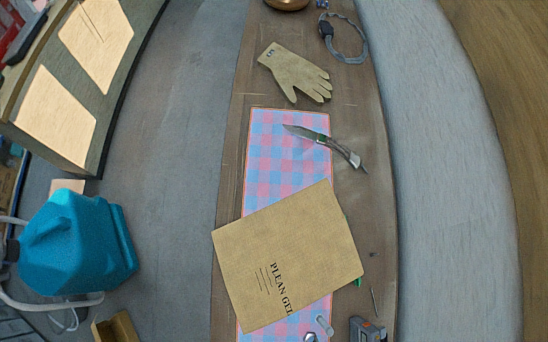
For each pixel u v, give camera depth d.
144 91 1.425
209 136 1.312
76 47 0.759
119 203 1.144
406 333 0.341
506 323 0.116
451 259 0.258
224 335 0.361
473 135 0.227
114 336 0.856
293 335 0.366
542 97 0.089
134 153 1.259
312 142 0.497
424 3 0.314
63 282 0.496
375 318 0.376
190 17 1.713
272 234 0.426
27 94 0.471
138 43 1.448
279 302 0.384
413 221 0.400
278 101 0.531
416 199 0.397
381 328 0.278
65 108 0.759
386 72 0.541
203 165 1.252
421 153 0.385
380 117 0.533
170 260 1.066
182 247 1.096
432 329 0.263
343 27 0.647
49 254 0.473
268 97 0.534
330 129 0.512
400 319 0.379
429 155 0.355
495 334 0.128
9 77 0.415
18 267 0.364
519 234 0.120
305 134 0.490
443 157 0.309
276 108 0.524
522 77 0.114
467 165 0.242
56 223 0.515
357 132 0.514
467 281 0.209
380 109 0.541
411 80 0.414
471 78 0.220
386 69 0.540
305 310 0.383
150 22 1.560
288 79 0.534
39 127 0.575
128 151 1.262
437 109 0.324
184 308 0.987
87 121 0.976
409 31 0.395
